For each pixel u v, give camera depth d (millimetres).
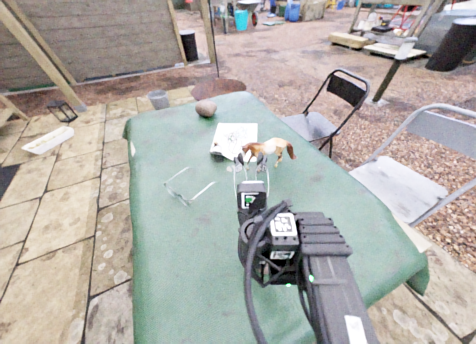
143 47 3436
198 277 461
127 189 1619
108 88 3202
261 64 3765
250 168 716
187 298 430
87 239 1317
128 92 3061
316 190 630
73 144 2112
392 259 459
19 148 2090
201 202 616
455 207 1379
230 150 796
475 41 2719
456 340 909
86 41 3093
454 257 1154
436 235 1247
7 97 3026
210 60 3919
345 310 175
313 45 4556
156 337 381
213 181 678
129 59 3467
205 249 508
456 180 1547
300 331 378
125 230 1351
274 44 4776
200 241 524
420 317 965
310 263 204
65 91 2419
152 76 3536
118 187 1640
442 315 969
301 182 658
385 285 436
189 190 653
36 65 3073
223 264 479
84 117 2532
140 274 464
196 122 966
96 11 2927
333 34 4331
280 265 252
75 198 1575
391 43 4278
